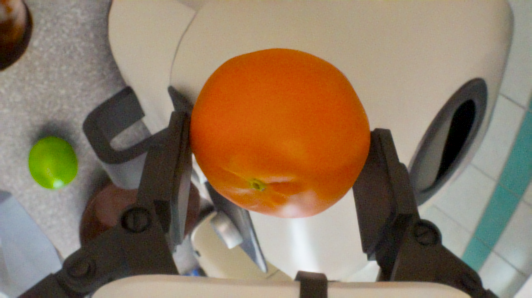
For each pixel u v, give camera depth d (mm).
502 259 643
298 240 277
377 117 220
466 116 305
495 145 554
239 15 248
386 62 217
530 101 466
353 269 331
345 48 212
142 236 109
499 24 268
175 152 128
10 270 1531
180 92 280
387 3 231
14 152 407
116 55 387
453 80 253
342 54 211
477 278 113
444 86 249
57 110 418
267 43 226
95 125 374
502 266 650
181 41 275
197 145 134
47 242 1593
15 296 487
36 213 465
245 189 134
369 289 90
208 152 129
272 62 124
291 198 129
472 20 246
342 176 127
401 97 225
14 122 390
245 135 120
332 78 125
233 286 88
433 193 343
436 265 112
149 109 384
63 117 427
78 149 460
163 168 123
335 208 249
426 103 243
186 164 138
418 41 227
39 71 381
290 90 119
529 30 417
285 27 226
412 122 243
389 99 220
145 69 322
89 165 482
